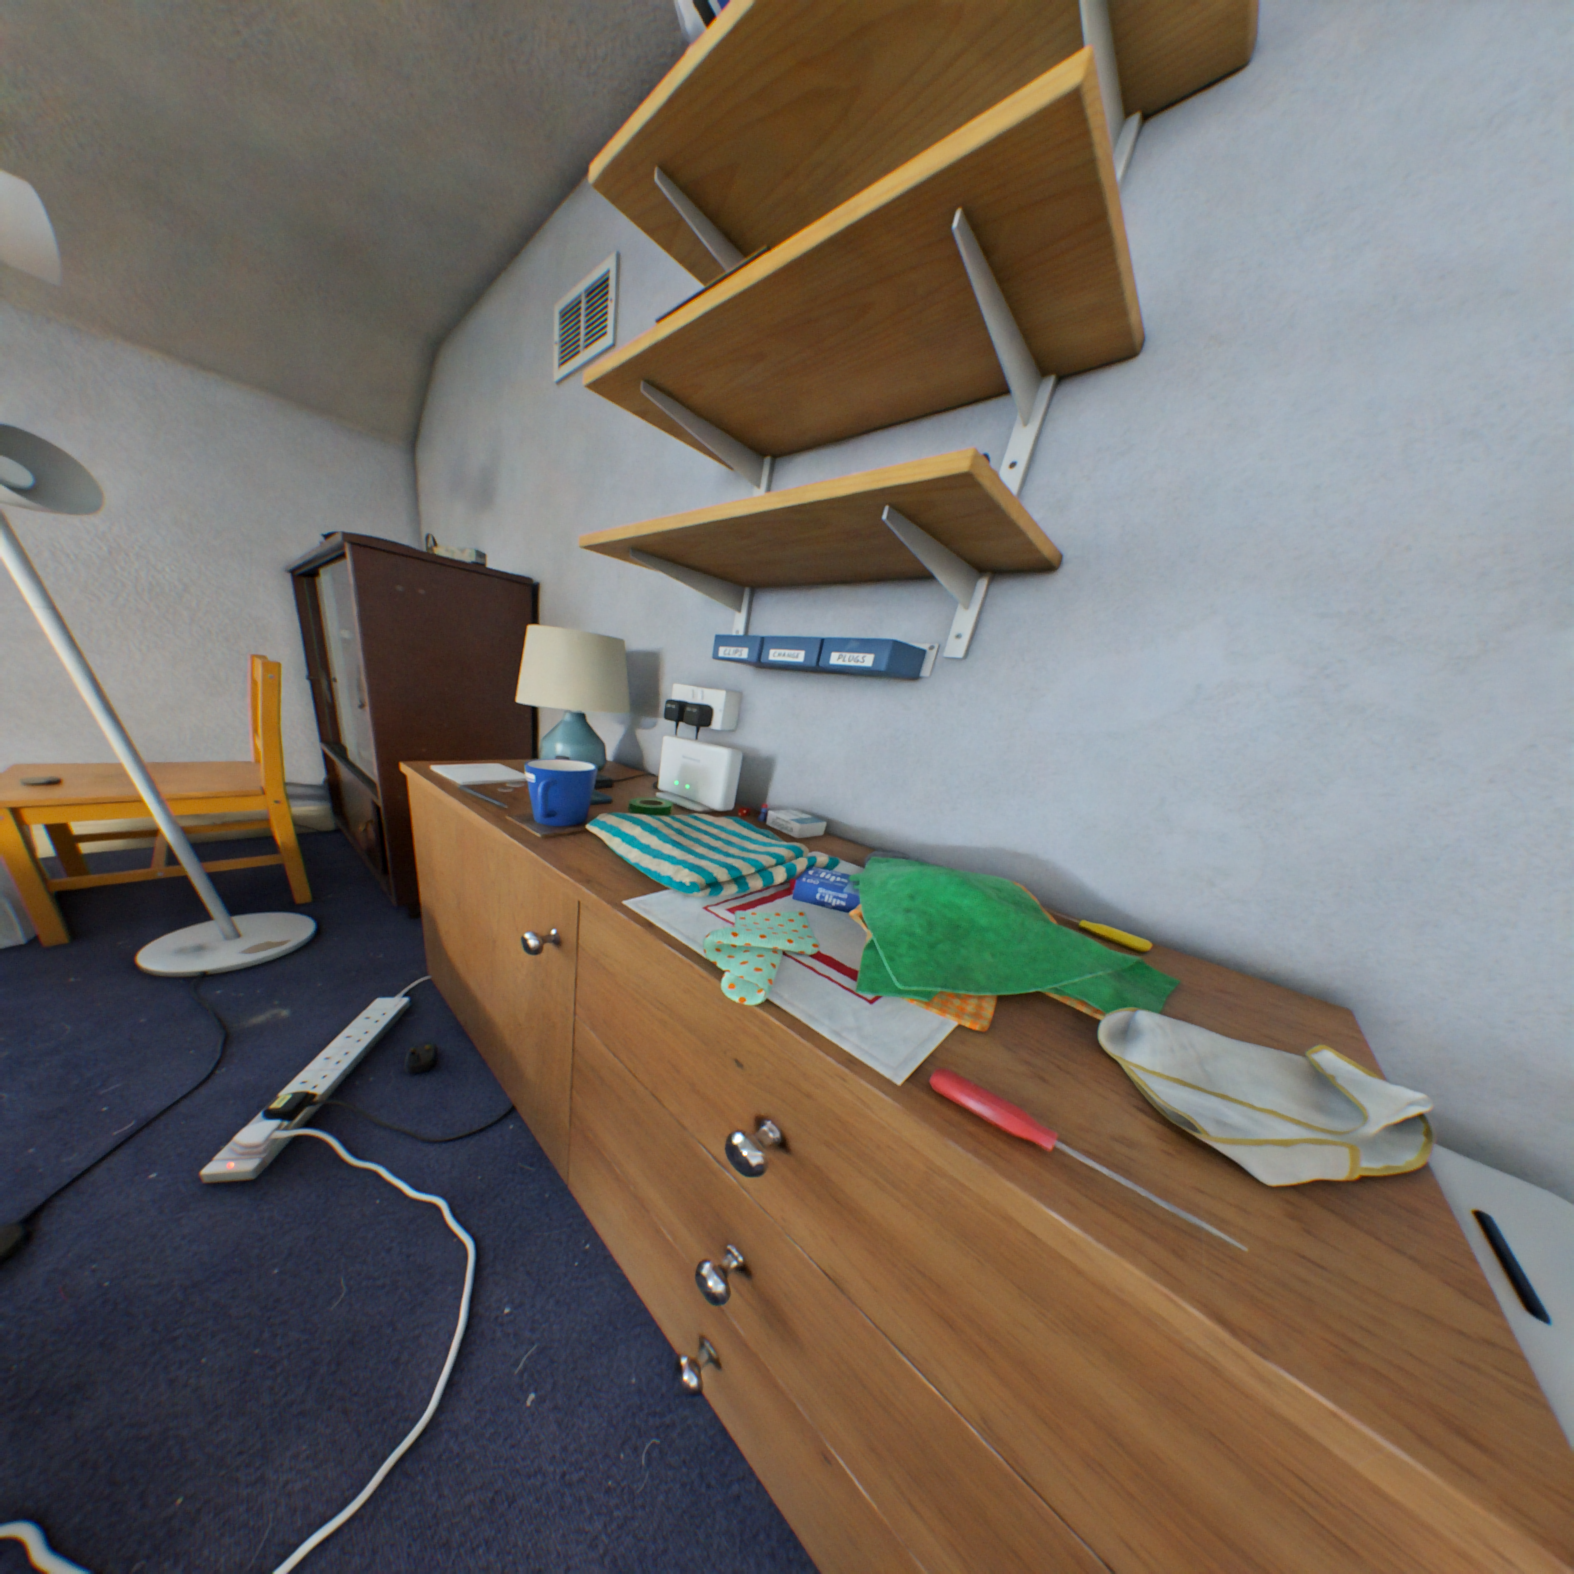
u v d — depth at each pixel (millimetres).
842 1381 322
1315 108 347
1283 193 362
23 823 988
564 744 898
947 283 379
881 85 400
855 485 370
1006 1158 222
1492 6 298
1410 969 384
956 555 486
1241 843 438
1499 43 299
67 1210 608
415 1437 464
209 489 1402
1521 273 306
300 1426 465
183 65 768
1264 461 391
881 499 378
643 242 798
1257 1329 168
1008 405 500
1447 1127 385
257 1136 685
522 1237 639
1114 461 452
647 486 893
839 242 356
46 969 1004
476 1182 699
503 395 1190
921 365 472
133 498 1321
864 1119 269
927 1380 272
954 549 471
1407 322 336
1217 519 414
